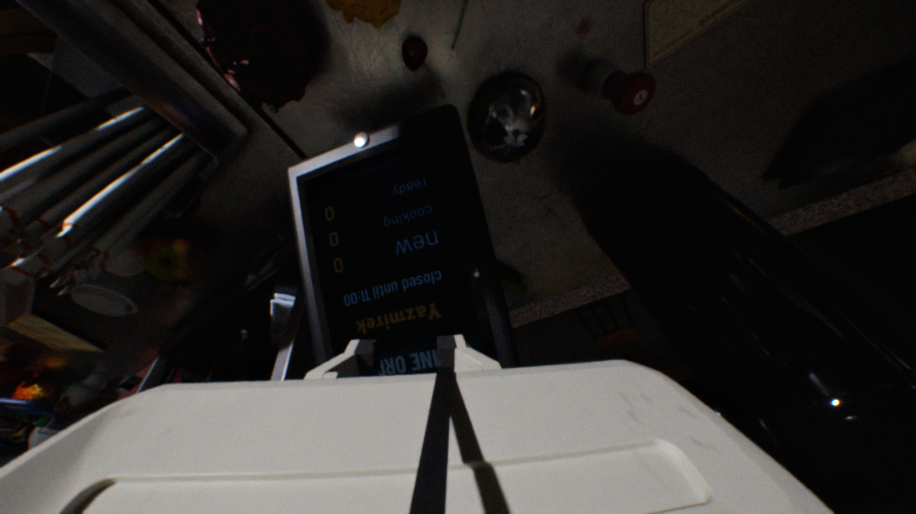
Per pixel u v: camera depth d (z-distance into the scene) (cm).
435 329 16.9
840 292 17.6
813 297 17.9
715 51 21.6
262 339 52.1
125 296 35.7
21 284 32.1
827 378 16.0
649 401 7.2
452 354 12.4
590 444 5.9
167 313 48.6
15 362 59.0
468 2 18.6
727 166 31.8
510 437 6.2
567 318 219.1
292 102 23.1
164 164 17.4
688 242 25.0
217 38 15.0
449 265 16.8
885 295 124.5
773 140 29.0
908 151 30.6
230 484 5.3
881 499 13.3
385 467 5.5
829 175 33.5
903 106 25.2
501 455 5.7
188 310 48.5
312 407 7.3
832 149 29.6
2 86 15.8
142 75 16.6
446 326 16.8
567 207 36.3
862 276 132.8
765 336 19.0
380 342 17.7
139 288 37.8
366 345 12.6
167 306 46.8
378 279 17.7
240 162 27.1
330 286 18.4
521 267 46.8
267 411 7.1
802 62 22.3
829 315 17.0
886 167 32.7
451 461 5.6
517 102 21.7
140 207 15.3
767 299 19.5
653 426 6.3
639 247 29.8
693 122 27.0
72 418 110.0
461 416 6.9
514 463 5.8
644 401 7.2
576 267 47.9
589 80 22.7
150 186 20.1
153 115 18.5
